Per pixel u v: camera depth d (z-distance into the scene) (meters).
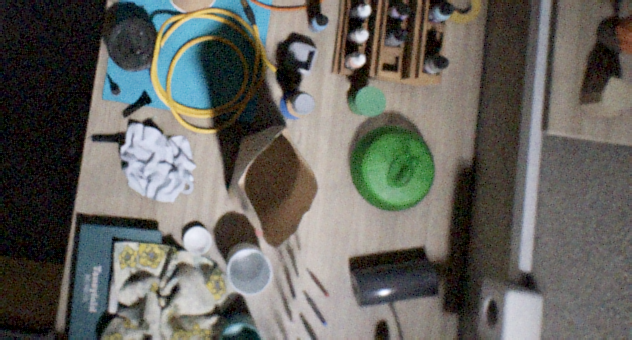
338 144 1.126
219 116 1.128
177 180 1.106
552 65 0.703
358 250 1.106
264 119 1.131
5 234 1.848
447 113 1.132
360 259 1.104
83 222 1.110
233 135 1.128
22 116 1.886
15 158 1.872
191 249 1.096
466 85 1.138
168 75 1.129
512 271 0.921
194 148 1.125
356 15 1.092
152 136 1.109
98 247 1.079
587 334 0.765
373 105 1.062
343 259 1.104
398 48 1.070
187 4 1.105
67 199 1.859
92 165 1.121
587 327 0.767
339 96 1.135
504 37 1.085
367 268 1.074
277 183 1.117
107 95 1.132
